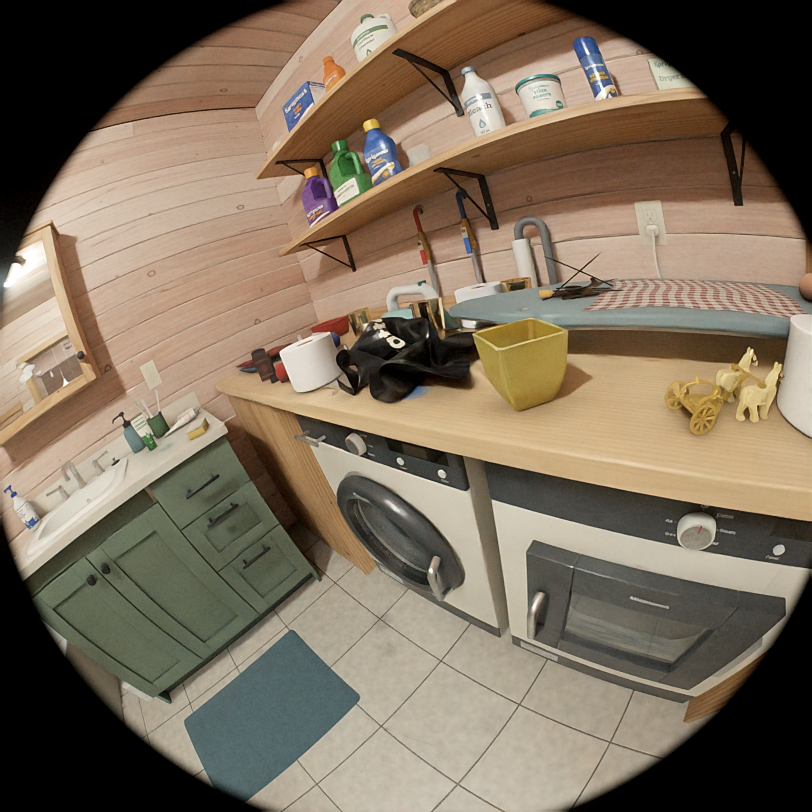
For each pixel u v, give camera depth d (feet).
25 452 2.009
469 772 1.514
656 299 1.149
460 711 2.124
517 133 1.432
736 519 0.720
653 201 1.636
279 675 2.742
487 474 1.543
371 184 2.850
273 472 4.640
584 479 0.883
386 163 2.448
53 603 1.366
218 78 2.353
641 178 1.605
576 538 1.358
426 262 3.222
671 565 1.019
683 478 0.643
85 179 1.995
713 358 1.047
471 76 1.572
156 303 3.376
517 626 2.291
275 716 2.220
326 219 2.895
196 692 2.423
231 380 3.946
